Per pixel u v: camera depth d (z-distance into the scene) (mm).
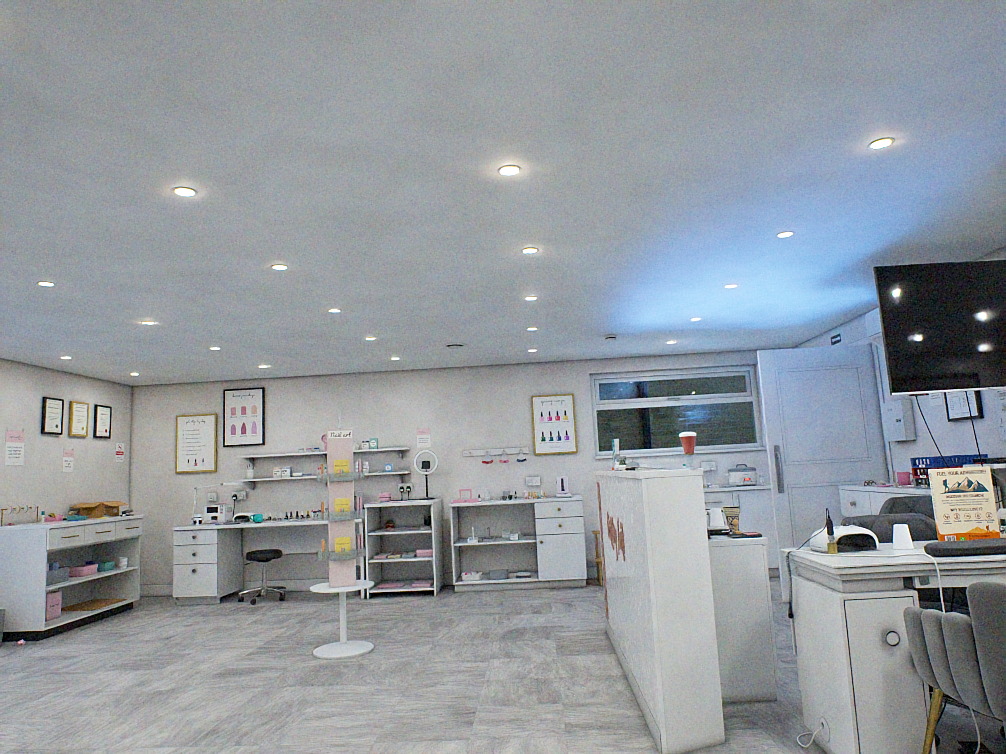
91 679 4019
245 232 3048
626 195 2856
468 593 6379
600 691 3395
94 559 6464
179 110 2024
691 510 2791
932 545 2368
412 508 6986
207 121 2096
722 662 3157
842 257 3910
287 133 2198
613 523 3848
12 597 5169
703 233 3382
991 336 3529
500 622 5081
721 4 1675
